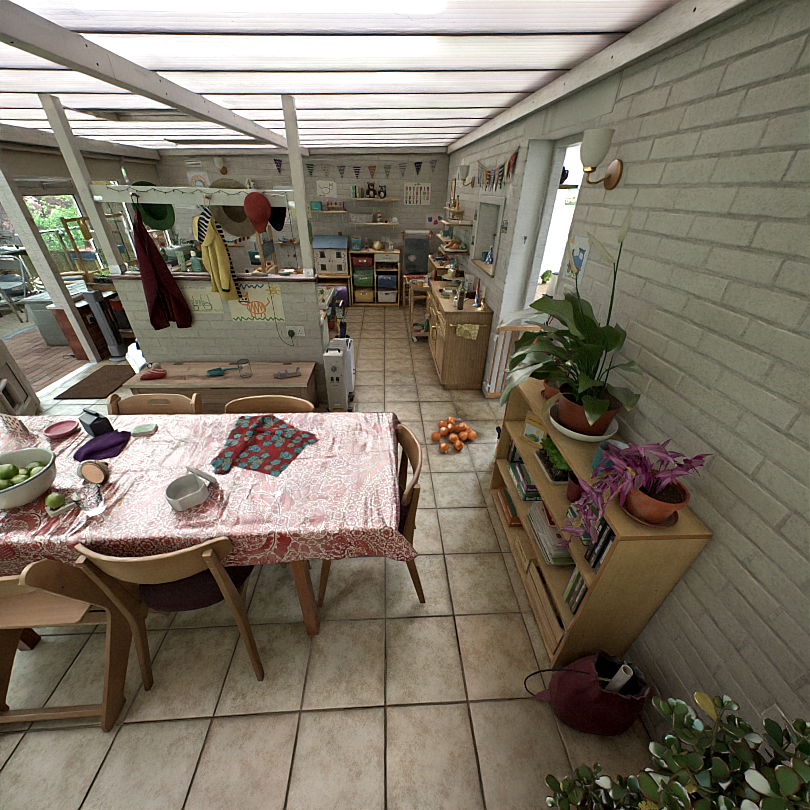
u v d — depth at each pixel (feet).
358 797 3.923
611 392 3.800
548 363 4.850
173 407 6.301
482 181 11.562
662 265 4.120
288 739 4.313
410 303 15.617
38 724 4.405
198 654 5.061
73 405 10.516
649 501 3.403
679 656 3.945
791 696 2.874
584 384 3.722
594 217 5.437
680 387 3.878
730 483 3.331
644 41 4.191
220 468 4.747
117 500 4.271
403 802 3.899
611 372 5.046
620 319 4.849
